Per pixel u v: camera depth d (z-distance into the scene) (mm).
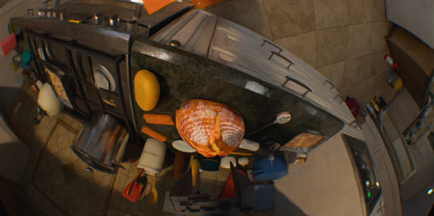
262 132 507
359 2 625
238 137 390
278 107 404
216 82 350
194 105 361
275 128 486
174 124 498
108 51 293
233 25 871
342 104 861
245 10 955
